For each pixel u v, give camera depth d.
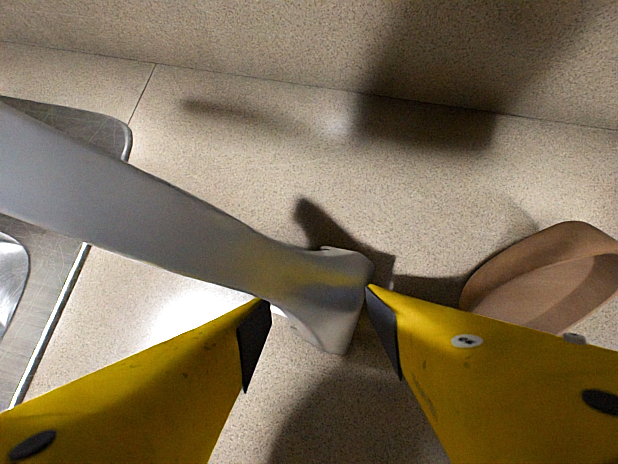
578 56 0.161
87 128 0.225
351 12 0.165
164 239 0.074
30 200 0.058
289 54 0.205
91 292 0.190
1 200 0.055
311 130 0.220
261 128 0.222
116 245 0.067
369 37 0.178
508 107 0.208
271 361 0.172
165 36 0.214
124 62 0.250
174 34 0.210
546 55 0.164
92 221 0.064
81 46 0.246
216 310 0.183
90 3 0.200
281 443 0.160
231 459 0.158
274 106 0.228
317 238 0.194
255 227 0.198
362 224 0.195
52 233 0.200
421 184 0.202
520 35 0.157
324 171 0.209
